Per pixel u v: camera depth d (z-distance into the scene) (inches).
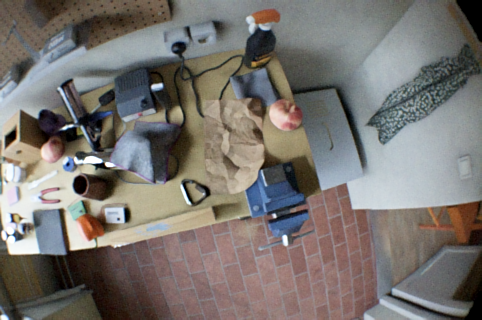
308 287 58.53
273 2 22.28
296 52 34.78
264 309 57.49
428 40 20.20
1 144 24.70
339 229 61.02
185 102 29.53
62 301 43.16
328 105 49.85
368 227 61.14
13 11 7.61
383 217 61.37
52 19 13.15
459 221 34.09
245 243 60.12
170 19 20.77
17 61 14.79
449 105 21.09
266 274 59.02
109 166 25.49
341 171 47.83
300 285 58.62
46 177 27.35
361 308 57.27
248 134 29.04
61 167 28.00
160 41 25.17
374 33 29.77
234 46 30.32
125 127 28.94
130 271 58.15
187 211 27.69
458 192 21.87
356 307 57.38
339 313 57.19
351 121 53.18
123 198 27.70
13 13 7.89
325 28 28.55
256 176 25.62
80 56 21.81
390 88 35.31
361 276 58.94
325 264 59.54
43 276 49.08
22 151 23.01
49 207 27.12
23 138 21.49
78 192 24.04
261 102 29.47
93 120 26.75
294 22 26.69
